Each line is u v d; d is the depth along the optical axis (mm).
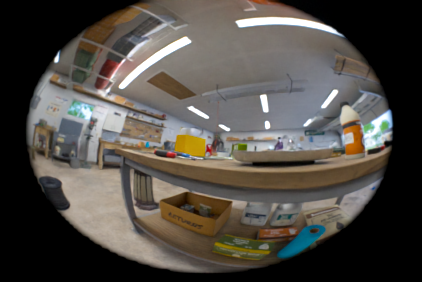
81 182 657
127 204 387
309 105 2573
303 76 1437
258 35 759
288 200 130
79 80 834
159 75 1924
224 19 512
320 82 1384
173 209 460
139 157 317
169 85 2362
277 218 360
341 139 3374
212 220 353
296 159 164
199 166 199
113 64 876
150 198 838
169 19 378
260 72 1694
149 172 337
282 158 177
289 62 1190
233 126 6072
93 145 1917
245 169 166
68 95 1032
